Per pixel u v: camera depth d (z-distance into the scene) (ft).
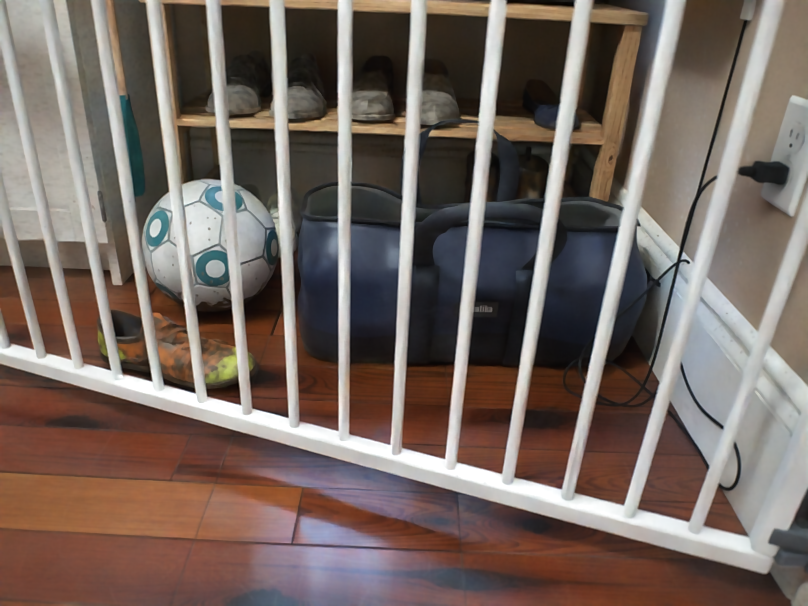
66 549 2.128
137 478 2.435
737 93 2.628
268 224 3.404
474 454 2.638
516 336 3.078
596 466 2.602
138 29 3.868
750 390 1.748
